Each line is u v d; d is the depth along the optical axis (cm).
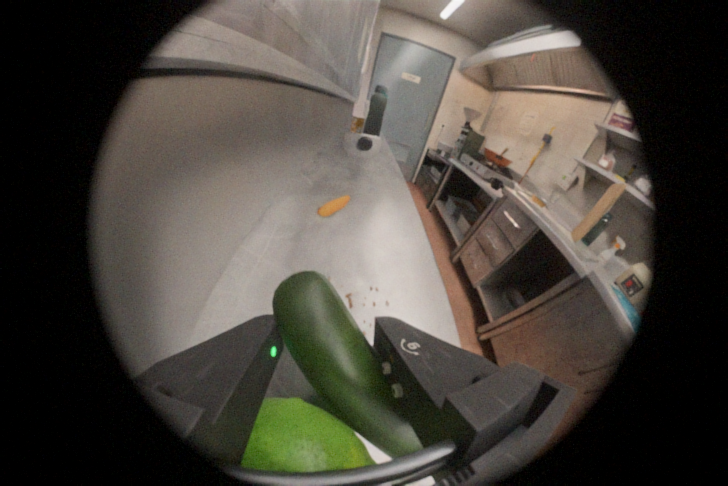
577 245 45.4
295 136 23.6
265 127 14.6
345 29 21.3
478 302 115.3
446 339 12.0
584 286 35.3
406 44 126.8
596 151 49.9
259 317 7.3
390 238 20.5
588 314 29.6
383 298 14.2
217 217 10.6
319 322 7.1
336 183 28.5
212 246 10.3
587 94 41.5
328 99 36.0
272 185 20.1
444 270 136.0
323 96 31.2
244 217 14.8
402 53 135.8
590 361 21.1
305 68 14.2
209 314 8.8
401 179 36.6
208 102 6.4
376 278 15.7
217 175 9.7
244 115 10.6
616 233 40.4
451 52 127.5
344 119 73.7
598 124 36.6
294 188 24.7
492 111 149.6
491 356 80.4
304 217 20.0
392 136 219.2
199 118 6.2
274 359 6.1
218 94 6.8
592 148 52.5
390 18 102.6
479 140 143.9
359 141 30.3
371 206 25.1
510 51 62.5
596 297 28.4
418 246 20.5
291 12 6.7
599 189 52.0
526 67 78.7
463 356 5.1
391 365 6.2
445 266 140.0
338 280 14.6
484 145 173.0
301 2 6.7
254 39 5.4
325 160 36.5
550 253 82.5
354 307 13.0
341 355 6.5
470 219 160.4
